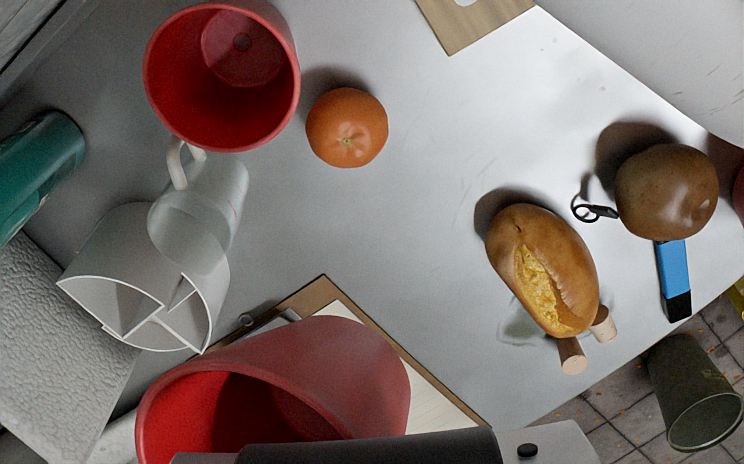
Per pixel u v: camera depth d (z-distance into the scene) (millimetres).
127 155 565
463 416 581
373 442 140
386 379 250
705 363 1318
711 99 211
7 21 395
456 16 490
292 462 134
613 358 553
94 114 560
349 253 558
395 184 540
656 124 502
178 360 609
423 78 518
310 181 548
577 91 505
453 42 494
